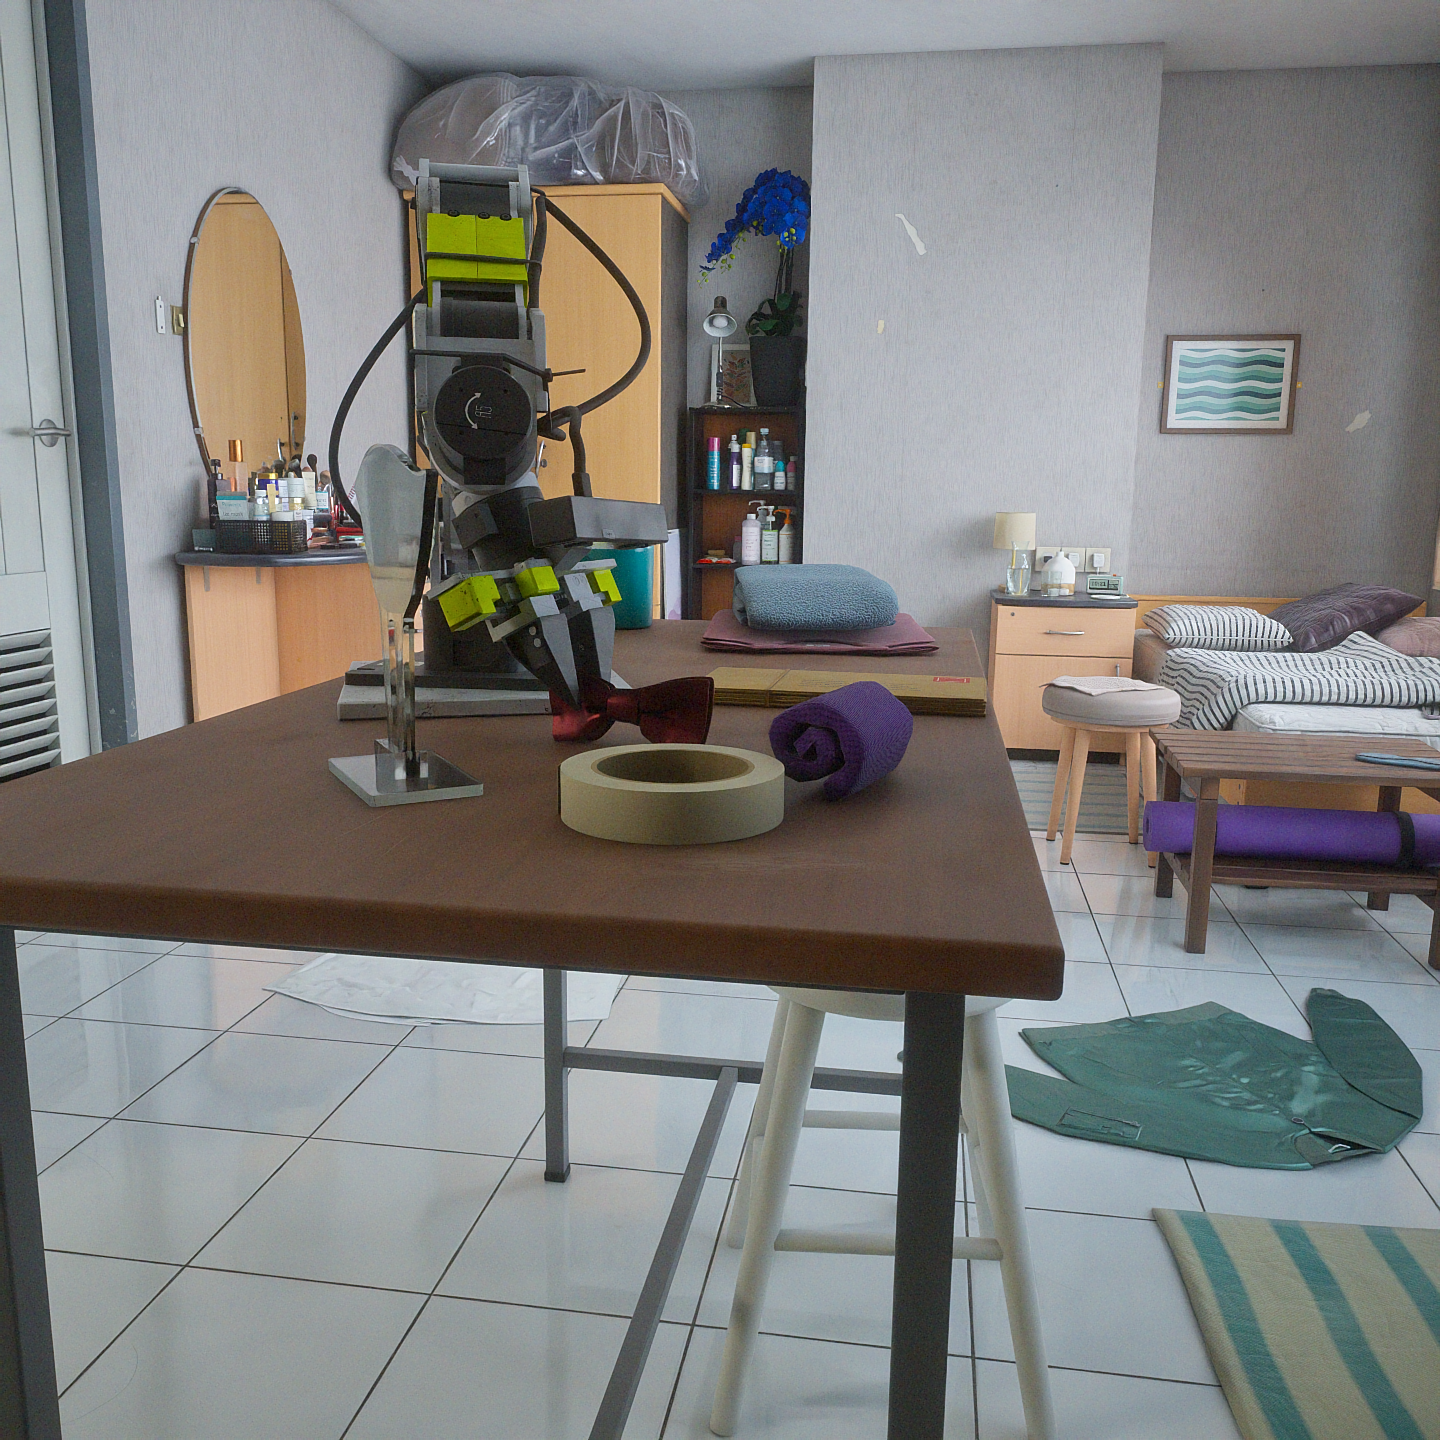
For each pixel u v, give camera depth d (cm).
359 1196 161.8
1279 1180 168.4
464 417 72.9
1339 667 329.9
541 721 88.6
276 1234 153.4
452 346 77.9
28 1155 64.0
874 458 455.4
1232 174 449.8
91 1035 207.7
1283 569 470.6
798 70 450.0
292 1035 208.6
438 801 65.9
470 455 72.7
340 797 66.5
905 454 453.4
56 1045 203.8
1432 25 399.2
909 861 56.4
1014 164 430.7
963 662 121.8
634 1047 205.8
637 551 143.8
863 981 47.3
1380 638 390.4
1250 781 285.8
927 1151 54.2
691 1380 129.3
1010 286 437.8
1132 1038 208.5
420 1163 169.9
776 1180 120.9
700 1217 158.1
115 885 51.9
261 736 82.1
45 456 287.3
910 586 461.4
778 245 478.6
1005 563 454.6
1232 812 260.9
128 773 71.3
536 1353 133.0
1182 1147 174.1
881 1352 133.8
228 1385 127.7
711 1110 148.0
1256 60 433.5
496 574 77.2
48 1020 213.2
